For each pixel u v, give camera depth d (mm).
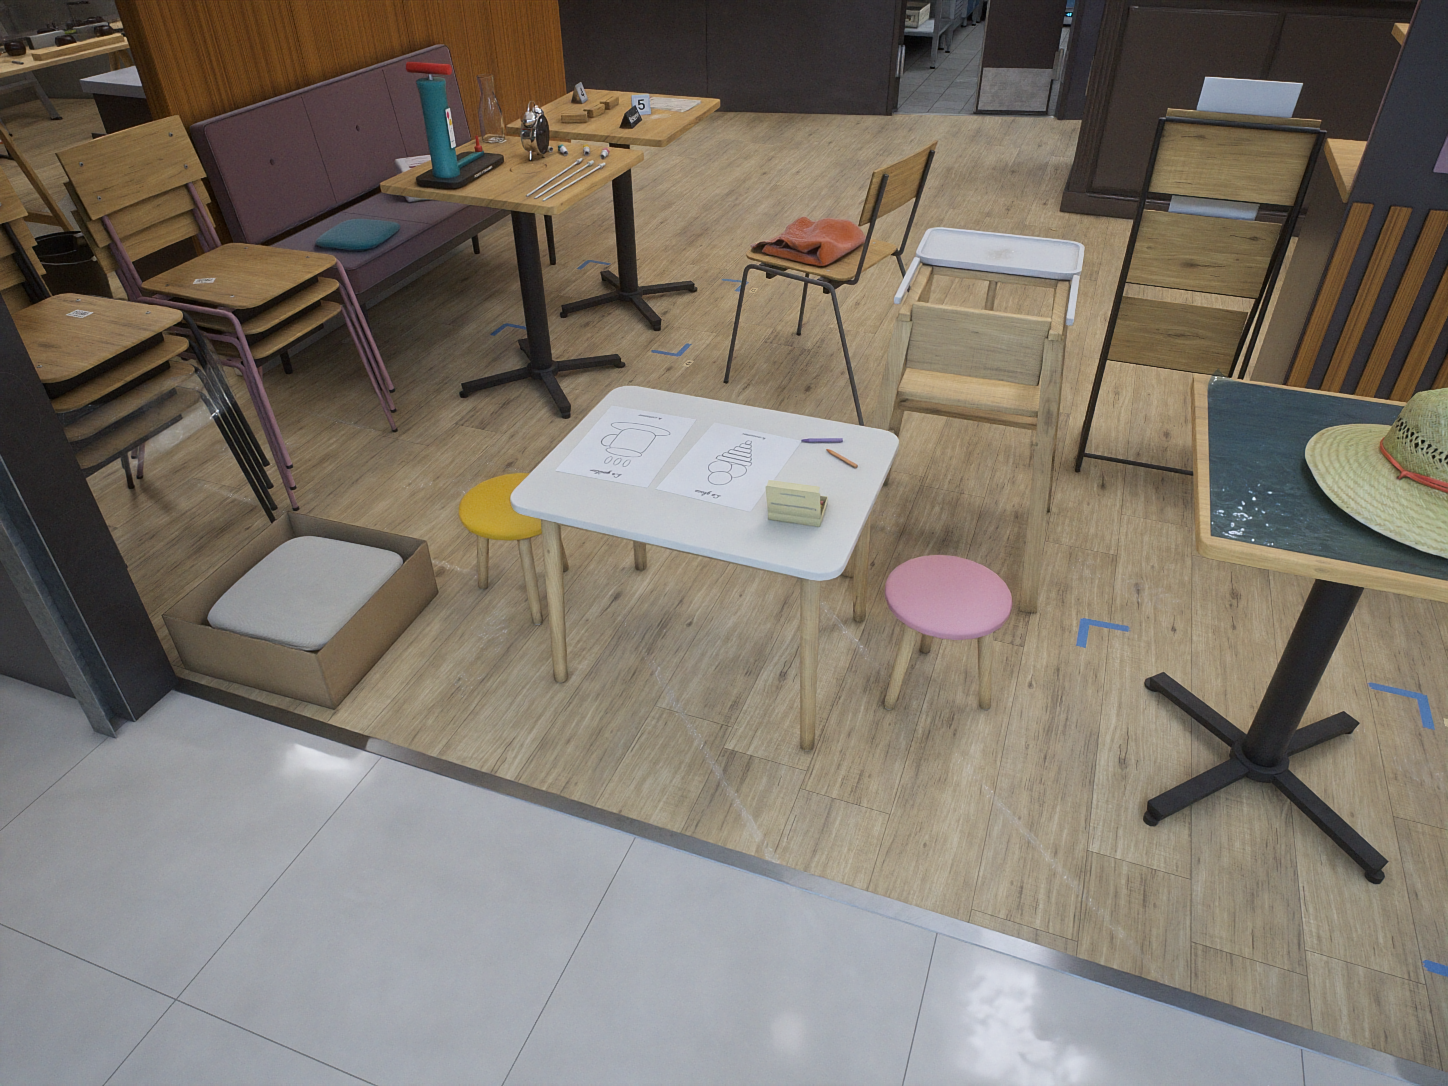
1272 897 1870
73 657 2059
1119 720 2230
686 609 2543
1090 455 3010
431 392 3485
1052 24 6170
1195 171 2505
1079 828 1997
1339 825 1944
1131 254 2648
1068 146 5906
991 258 2493
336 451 3171
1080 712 2250
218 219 3288
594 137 3420
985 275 2463
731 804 2049
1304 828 1994
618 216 3847
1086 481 3011
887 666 2373
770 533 1923
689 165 5636
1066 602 2558
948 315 2241
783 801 2054
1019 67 6332
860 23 6205
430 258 3567
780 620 2508
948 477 3032
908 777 2103
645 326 3914
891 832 1991
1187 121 2431
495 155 3133
